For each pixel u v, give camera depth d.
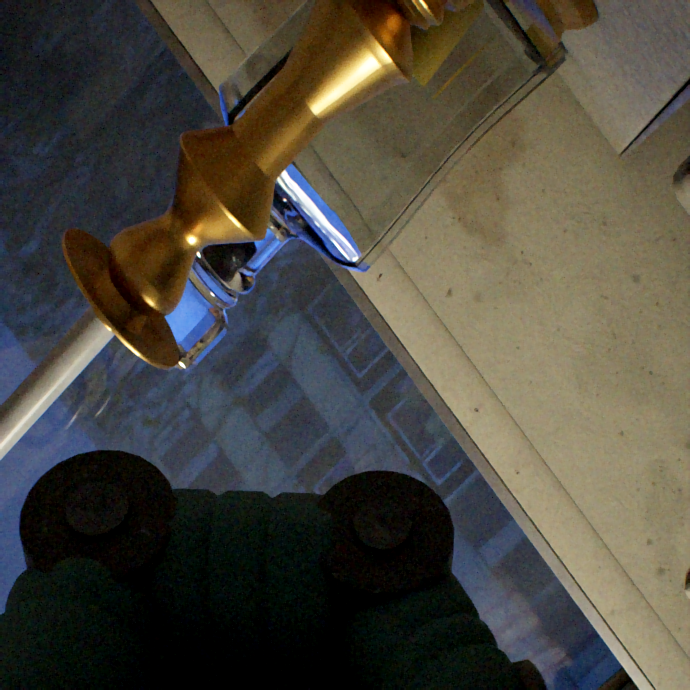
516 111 0.804
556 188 0.806
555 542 0.851
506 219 0.816
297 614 0.107
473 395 0.847
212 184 0.383
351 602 0.106
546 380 0.827
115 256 0.400
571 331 0.819
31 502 0.110
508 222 0.816
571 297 0.815
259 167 0.389
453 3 0.372
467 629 0.103
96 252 0.422
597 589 0.850
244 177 0.387
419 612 0.104
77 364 0.417
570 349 0.821
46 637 0.101
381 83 0.379
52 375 0.417
